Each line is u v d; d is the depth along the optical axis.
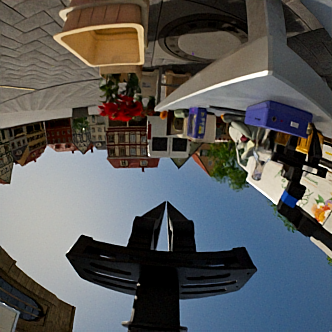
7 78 0.510
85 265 0.072
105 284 0.081
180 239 0.102
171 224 0.118
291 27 0.235
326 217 1.647
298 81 0.072
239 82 0.110
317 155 0.185
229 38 0.517
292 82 0.072
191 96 0.253
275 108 0.147
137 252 0.087
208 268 0.068
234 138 5.740
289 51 0.059
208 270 0.068
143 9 0.155
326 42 0.180
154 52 0.829
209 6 0.292
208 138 1.001
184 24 0.452
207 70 0.164
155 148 5.669
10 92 0.845
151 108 1.469
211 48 0.688
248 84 0.109
